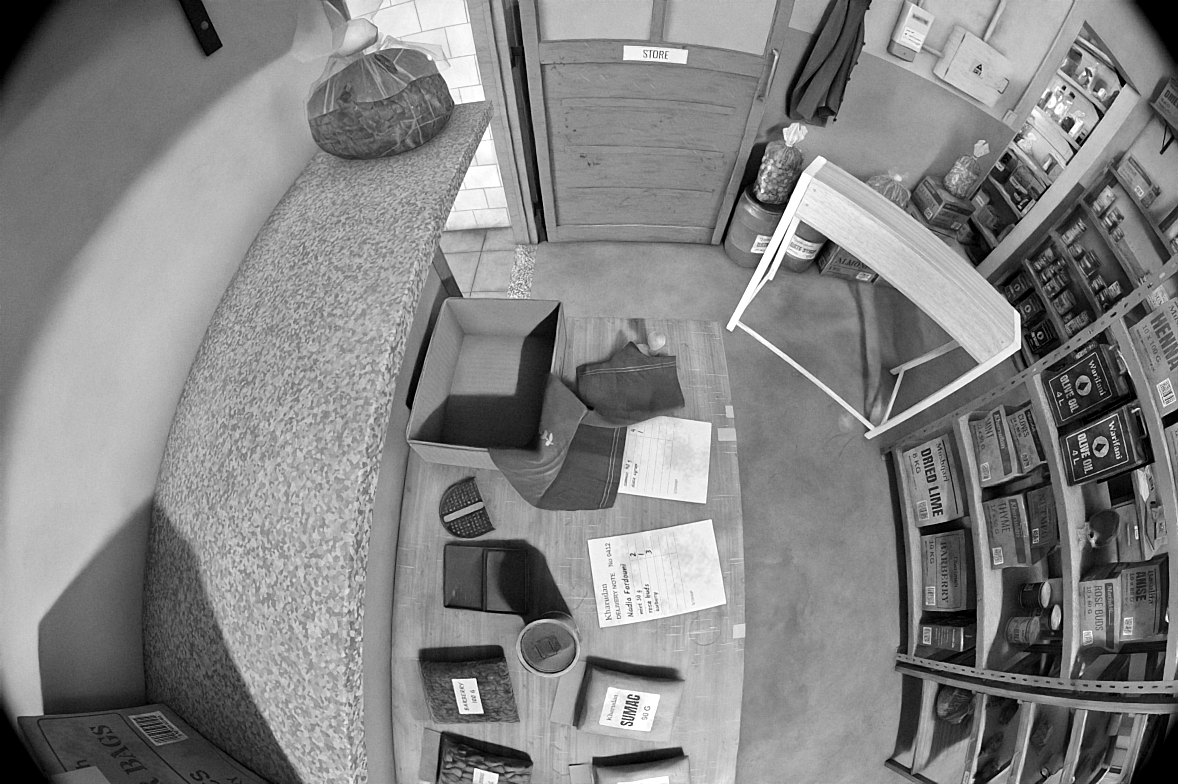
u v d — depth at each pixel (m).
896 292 1.937
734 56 1.025
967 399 1.628
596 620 0.540
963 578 0.923
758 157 1.569
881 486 1.456
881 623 1.196
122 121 0.089
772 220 1.626
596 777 0.416
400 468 0.624
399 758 0.416
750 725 1.068
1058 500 0.552
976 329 0.814
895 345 1.771
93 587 0.090
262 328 0.222
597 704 0.457
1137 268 0.666
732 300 1.867
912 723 0.951
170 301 0.184
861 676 1.105
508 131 1.363
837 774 0.904
